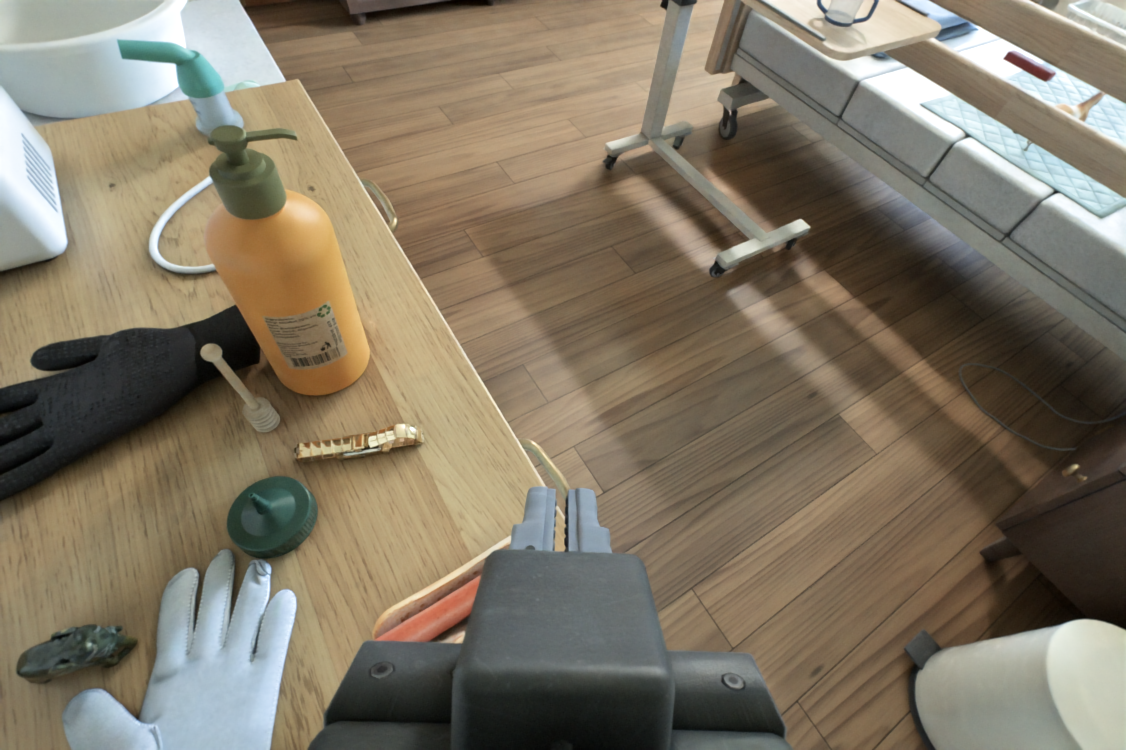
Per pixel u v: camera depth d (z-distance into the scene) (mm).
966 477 1490
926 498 1440
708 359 1633
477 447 466
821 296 1842
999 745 944
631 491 1363
